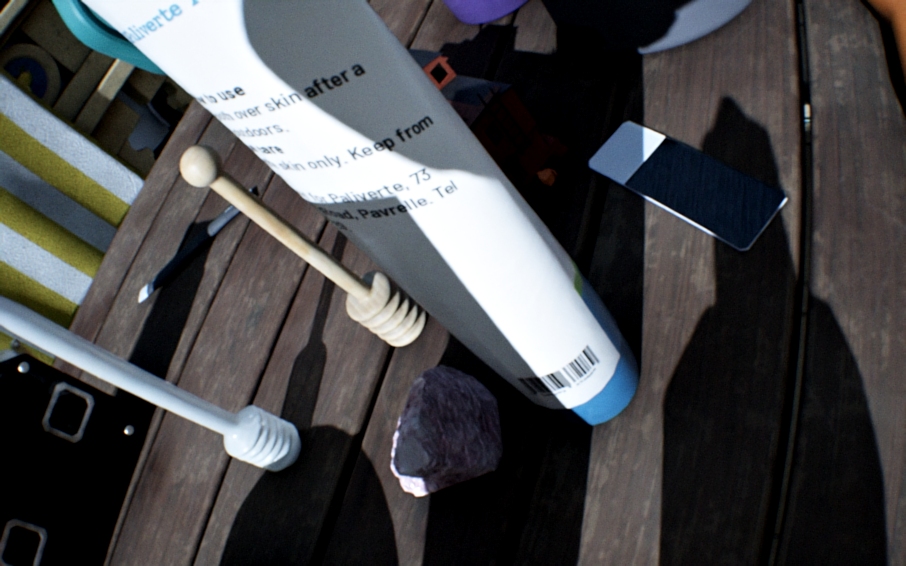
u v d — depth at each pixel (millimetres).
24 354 253
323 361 257
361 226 112
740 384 160
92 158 1109
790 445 777
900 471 124
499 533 177
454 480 189
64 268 1063
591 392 157
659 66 237
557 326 133
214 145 450
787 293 164
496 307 124
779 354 157
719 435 156
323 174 102
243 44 82
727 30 226
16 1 945
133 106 3131
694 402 165
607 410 169
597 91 249
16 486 242
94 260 1111
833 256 161
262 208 182
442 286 121
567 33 261
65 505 262
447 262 113
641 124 227
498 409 199
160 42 88
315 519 217
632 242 203
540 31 292
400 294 225
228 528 238
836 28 197
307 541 213
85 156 1098
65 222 1064
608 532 160
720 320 172
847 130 176
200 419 206
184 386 308
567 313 132
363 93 84
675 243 194
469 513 186
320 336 266
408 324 229
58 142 1049
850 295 153
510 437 192
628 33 233
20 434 247
